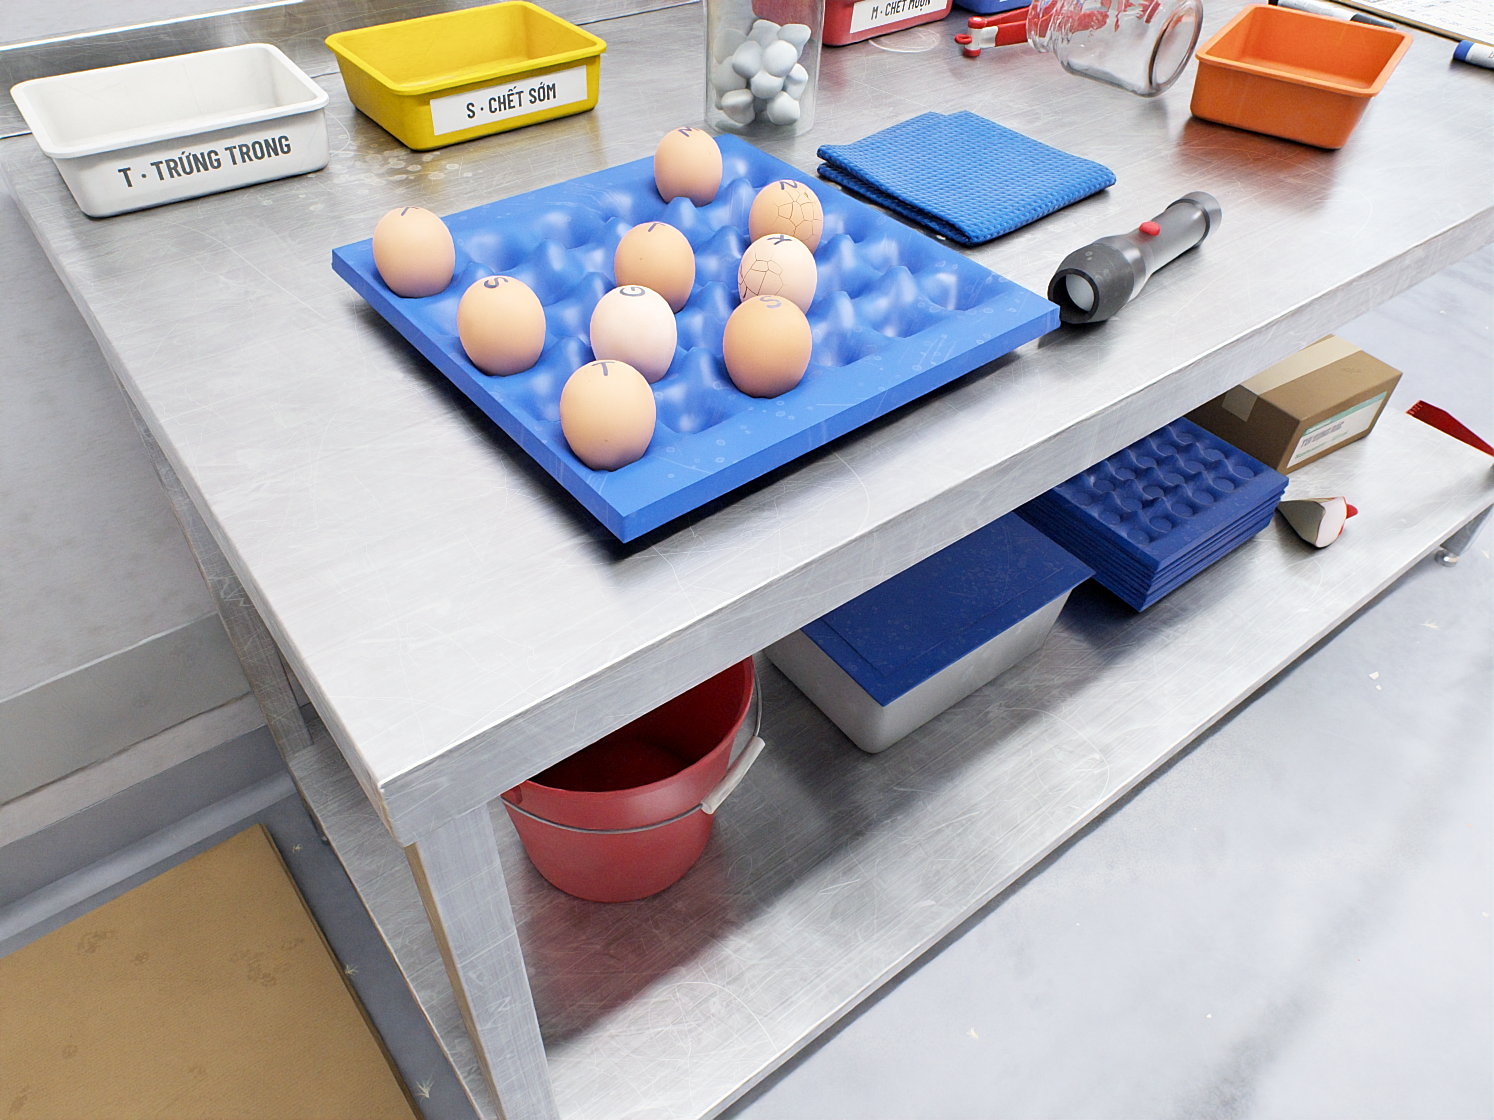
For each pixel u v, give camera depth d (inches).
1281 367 66.05
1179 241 26.26
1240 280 26.78
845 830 46.60
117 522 42.86
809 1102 45.84
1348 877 54.56
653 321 20.40
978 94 35.53
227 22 32.37
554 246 24.30
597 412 18.37
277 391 22.07
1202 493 58.52
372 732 15.87
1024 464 21.80
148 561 44.68
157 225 27.14
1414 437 69.20
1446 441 68.98
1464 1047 48.42
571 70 31.92
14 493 39.73
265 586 17.99
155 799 52.06
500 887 21.12
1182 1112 46.01
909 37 39.52
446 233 23.14
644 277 22.33
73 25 32.80
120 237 26.62
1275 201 30.20
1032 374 23.39
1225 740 60.70
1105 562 56.55
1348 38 36.16
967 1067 47.11
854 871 45.17
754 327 20.15
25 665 43.95
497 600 17.92
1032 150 31.08
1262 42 37.59
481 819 19.40
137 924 49.63
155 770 51.19
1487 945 52.07
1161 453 60.74
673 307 23.05
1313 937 52.10
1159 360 23.96
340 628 17.35
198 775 52.86
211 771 53.24
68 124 29.56
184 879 51.35
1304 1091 46.80
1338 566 59.98
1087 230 28.53
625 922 43.18
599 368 18.60
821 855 45.67
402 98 29.46
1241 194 30.47
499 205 26.20
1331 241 28.49
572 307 23.24
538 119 32.31
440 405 21.89
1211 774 58.96
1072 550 58.31
